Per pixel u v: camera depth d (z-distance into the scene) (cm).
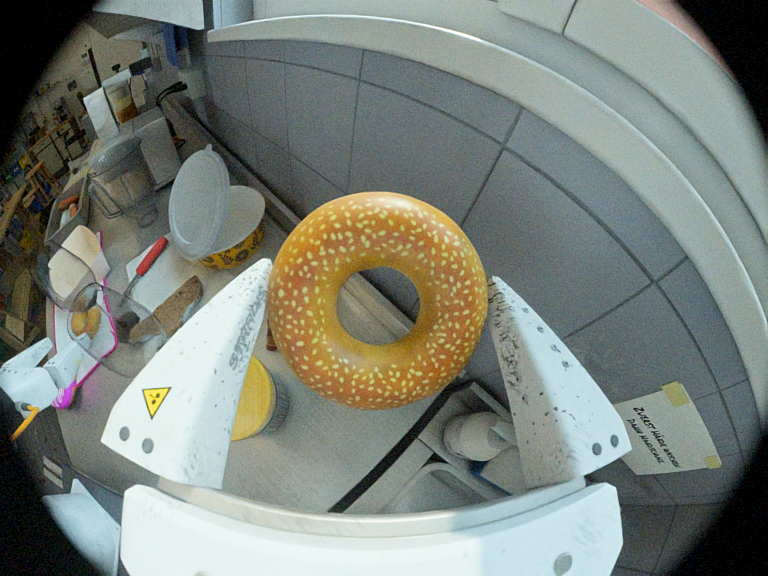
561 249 15.8
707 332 7.9
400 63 14.8
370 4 17.2
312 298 9.4
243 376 7.8
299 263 8.9
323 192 34.8
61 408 14.9
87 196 39.5
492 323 10.7
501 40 13.8
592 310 16.1
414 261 9.5
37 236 67.5
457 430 29.8
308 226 9.1
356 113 21.3
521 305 9.7
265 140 37.6
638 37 5.2
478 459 25.9
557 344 8.0
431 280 9.7
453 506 38.3
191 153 58.0
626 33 5.6
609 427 5.1
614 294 13.9
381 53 15.0
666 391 12.1
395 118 19.0
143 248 38.1
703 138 5.7
